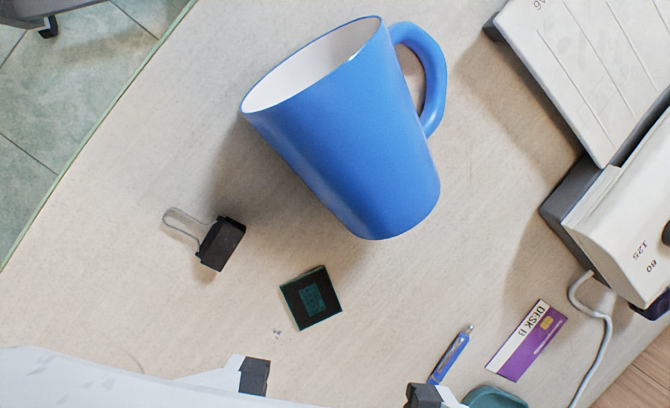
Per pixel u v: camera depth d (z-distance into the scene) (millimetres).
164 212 268
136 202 261
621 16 268
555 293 380
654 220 273
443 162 307
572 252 369
